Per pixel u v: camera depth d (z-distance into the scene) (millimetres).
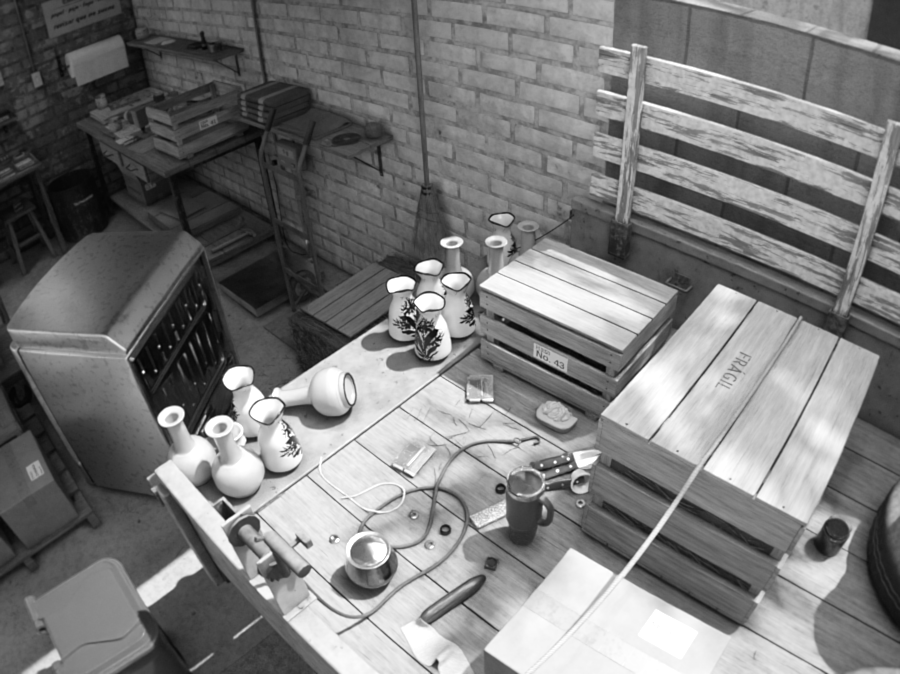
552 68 2314
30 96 4219
